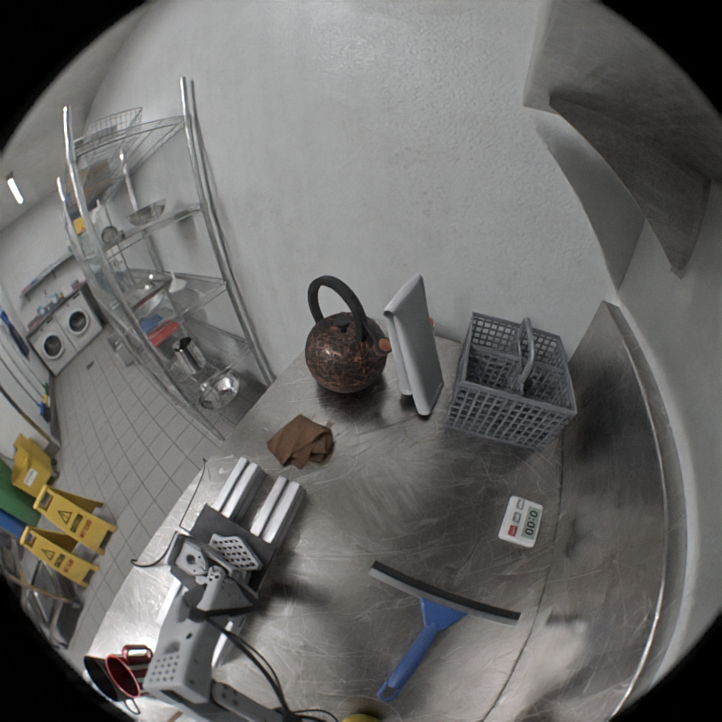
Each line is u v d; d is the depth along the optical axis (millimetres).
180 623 86
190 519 322
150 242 1054
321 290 787
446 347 626
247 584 228
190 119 428
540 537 294
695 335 140
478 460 412
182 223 852
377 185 485
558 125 231
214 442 1396
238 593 169
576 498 285
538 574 250
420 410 470
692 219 110
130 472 1149
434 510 355
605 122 119
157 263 1157
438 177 419
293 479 398
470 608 228
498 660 158
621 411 249
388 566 291
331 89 335
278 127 439
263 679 140
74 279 2074
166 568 245
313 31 211
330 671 167
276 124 433
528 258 447
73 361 2079
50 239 1343
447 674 156
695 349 139
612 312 337
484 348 433
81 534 574
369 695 136
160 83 314
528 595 228
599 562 159
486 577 265
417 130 361
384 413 495
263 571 248
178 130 469
